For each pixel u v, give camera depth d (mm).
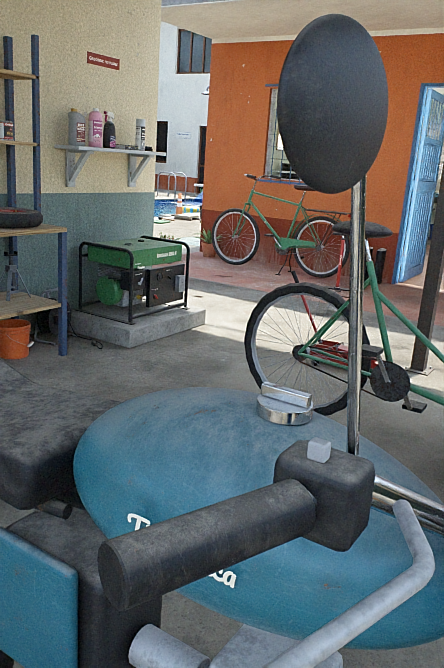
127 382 3248
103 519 654
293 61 226
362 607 277
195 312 4347
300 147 241
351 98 258
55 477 760
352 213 315
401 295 6044
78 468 711
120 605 281
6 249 3665
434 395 2588
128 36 4146
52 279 4018
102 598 770
